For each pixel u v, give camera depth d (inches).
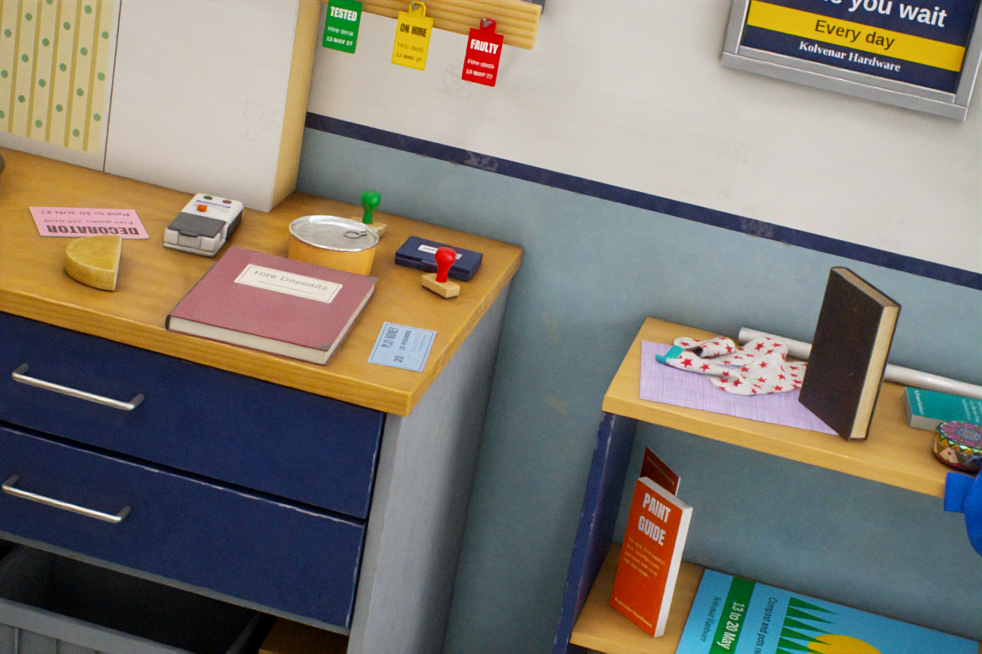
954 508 110.18
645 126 120.65
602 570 126.55
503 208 124.46
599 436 114.49
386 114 124.20
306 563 108.74
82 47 122.00
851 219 119.60
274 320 106.66
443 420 115.86
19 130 124.83
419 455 111.69
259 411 106.34
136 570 112.37
